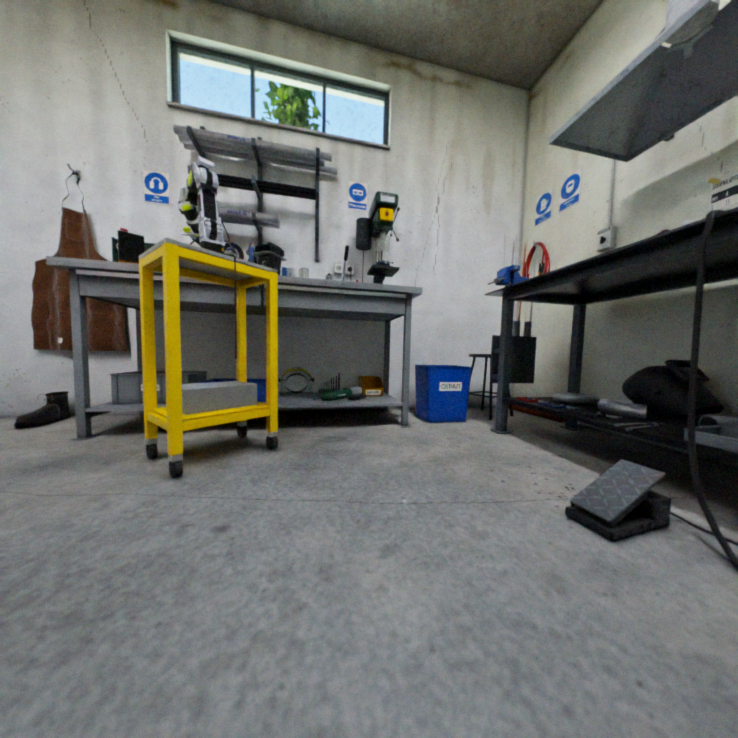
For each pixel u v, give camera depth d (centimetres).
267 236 210.2
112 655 42.7
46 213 179.8
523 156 253.3
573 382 183.6
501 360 171.8
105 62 181.1
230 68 212.3
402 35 209.1
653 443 156.1
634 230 166.4
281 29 202.4
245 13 196.7
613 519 72.5
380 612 50.9
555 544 70.6
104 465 111.0
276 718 35.8
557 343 218.7
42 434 147.7
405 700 38.0
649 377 126.9
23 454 120.1
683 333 143.8
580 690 39.7
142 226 192.0
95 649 43.5
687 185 142.8
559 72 219.2
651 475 79.8
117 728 34.5
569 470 117.5
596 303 188.6
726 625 50.0
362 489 96.6
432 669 41.9
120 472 105.1
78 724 34.8
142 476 102.3
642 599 55.0
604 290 156.7
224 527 74.1
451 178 239.5
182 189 135.1
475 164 243.5
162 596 53.0
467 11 193.5
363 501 88.8
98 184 184.8
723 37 111.5
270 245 154.8
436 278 242.9
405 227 233.5
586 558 65.9
